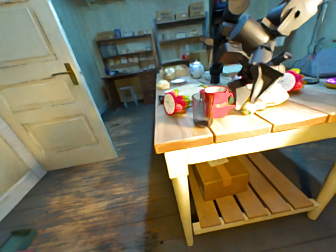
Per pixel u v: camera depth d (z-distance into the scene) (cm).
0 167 112.2
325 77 128.4
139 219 93.1
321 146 129.7
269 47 31.6
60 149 141.3
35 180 136.5
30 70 105.1
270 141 47.8
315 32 221.9
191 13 269.9
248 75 32.0
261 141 47.3
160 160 142.3
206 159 48.1
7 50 98.3
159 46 287.0
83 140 138.9
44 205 112.9
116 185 121.2
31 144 133.5
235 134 38.3
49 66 105.4
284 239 73.9
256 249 71.8
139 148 166.2
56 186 129.7
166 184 115.1
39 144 135.9
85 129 133.6
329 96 49.4
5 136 117.6
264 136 46.4
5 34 94.2
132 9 277.5
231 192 79.7
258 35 31.2
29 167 132.8
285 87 56.0
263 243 73.6
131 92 322.6
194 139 37.7
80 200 112.5
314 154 122.3
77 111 123.9
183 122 46.7
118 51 308.3
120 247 80.5
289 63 275.1
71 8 253.9
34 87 111.4
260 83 28.7
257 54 31.5
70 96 117.8
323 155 120.0
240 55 31.8
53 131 130.7
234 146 46.9
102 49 287.3
